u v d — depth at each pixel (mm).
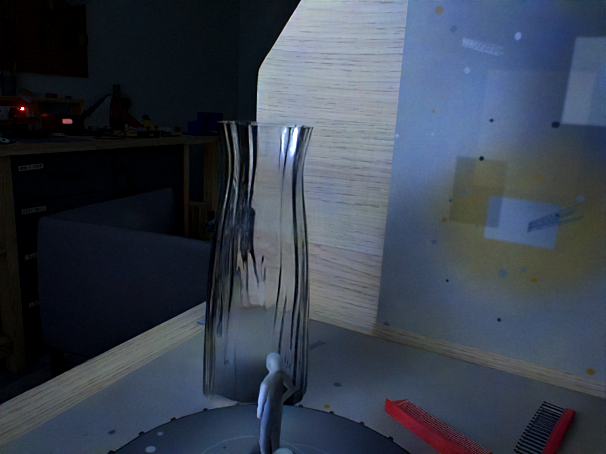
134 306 1452
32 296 1990
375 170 462
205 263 1351
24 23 2338
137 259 1422
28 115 2309
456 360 455
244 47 3851
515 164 406
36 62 2420
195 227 2931
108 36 2790
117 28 2835
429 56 421
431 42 419
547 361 422
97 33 2724
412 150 442
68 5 2522
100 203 1744
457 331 453
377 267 478
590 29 367
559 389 417
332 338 483
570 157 387
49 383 403
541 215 404
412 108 436
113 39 2823
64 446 315
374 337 490
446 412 376
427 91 427
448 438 330
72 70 2600
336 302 506
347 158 472
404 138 444
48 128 2315
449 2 407
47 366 2049
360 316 496
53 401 380
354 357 449
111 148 2186
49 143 1919
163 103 3248
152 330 504
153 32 3077
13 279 1906
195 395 378
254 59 3830
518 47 390
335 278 501
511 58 394
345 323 505
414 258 459
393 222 462
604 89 369
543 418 361
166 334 497
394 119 445
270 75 493
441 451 329
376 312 487
